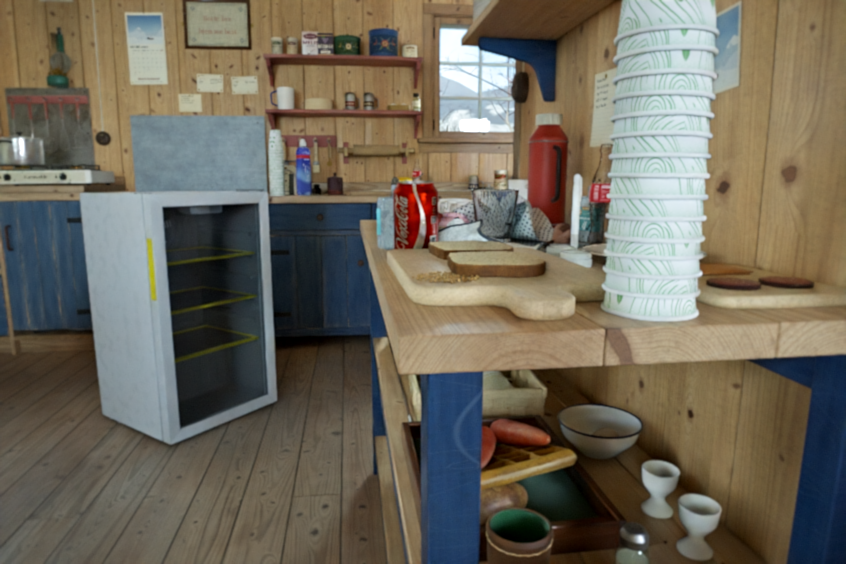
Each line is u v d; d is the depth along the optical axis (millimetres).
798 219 616
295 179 3041
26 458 1821
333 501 1593
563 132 1206
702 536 678
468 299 509
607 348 434
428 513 463
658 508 767
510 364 426
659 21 421
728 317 467
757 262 682
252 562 1331
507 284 519
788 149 627
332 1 3314
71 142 3262
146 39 3220
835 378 510
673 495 817
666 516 761
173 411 1896
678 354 443
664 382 902
